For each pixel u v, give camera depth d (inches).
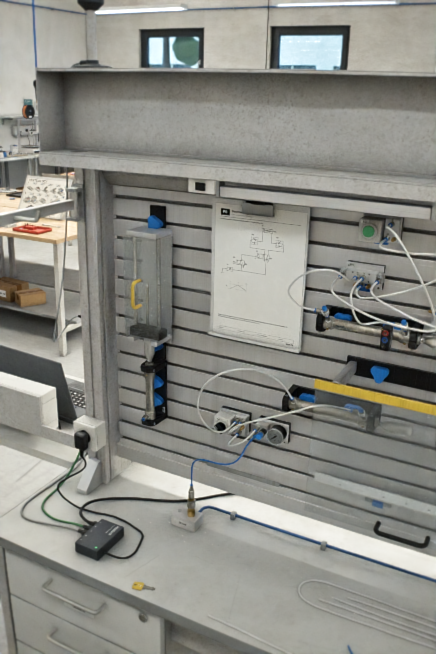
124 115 55.64
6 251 295.22
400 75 41.45
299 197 47.43
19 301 194.85
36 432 74.50
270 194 48.42
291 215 52.22
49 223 188.46
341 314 52.55
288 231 52.75
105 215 60.80
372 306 51.98
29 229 179.17
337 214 51.09
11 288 197.58
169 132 54.10
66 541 60.21
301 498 60.70
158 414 64.76
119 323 64.75
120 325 64.76
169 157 54.00
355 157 47.55
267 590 54.93
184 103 52.68
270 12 359.82
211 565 57.73
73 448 75.96
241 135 51.21
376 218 48.26
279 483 61.31
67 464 73.56
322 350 55.19
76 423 66.19
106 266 62.41
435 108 44.00
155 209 58.46
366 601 53.90
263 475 61.97
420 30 327.06
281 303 54.99
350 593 54.77
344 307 53.12
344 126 47.26
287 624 51.36
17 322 206.95
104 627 58.37
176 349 62.39
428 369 51.32
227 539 61.20
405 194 43.18
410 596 54.51
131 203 59.87
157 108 53.96
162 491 68.32
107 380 66.11
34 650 65.04
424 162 45.39
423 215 43.68
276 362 57.64
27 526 62.08
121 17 403.57
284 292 54.55
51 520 63.09
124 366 66.11
